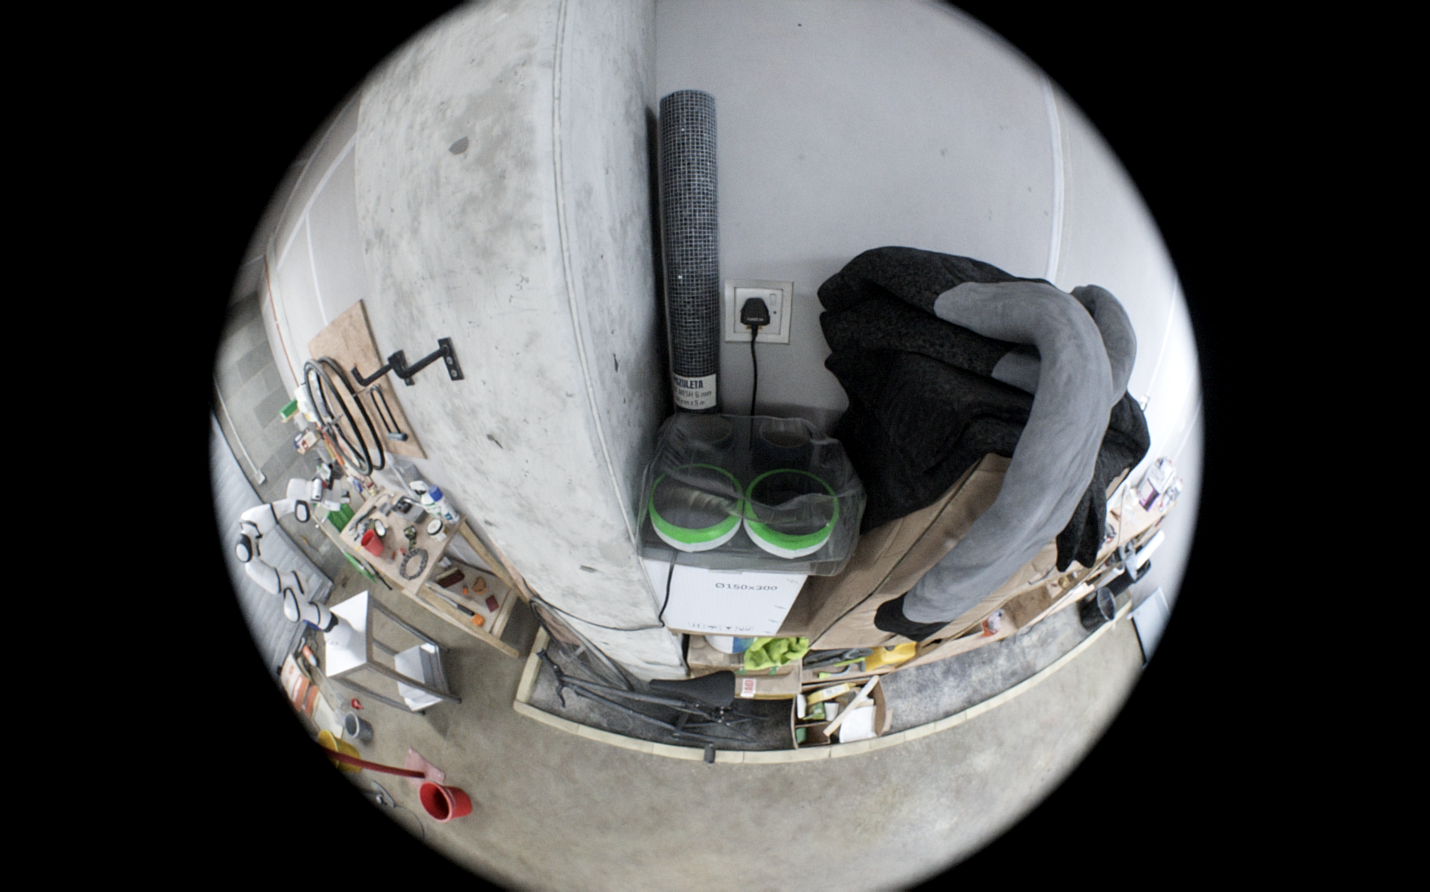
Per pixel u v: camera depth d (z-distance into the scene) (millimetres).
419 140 89
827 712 967
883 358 341
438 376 235
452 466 320
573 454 275
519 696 1015
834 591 466
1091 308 155
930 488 249
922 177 300
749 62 224
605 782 744
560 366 218
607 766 822
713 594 442
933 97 190
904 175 308
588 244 214
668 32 185
